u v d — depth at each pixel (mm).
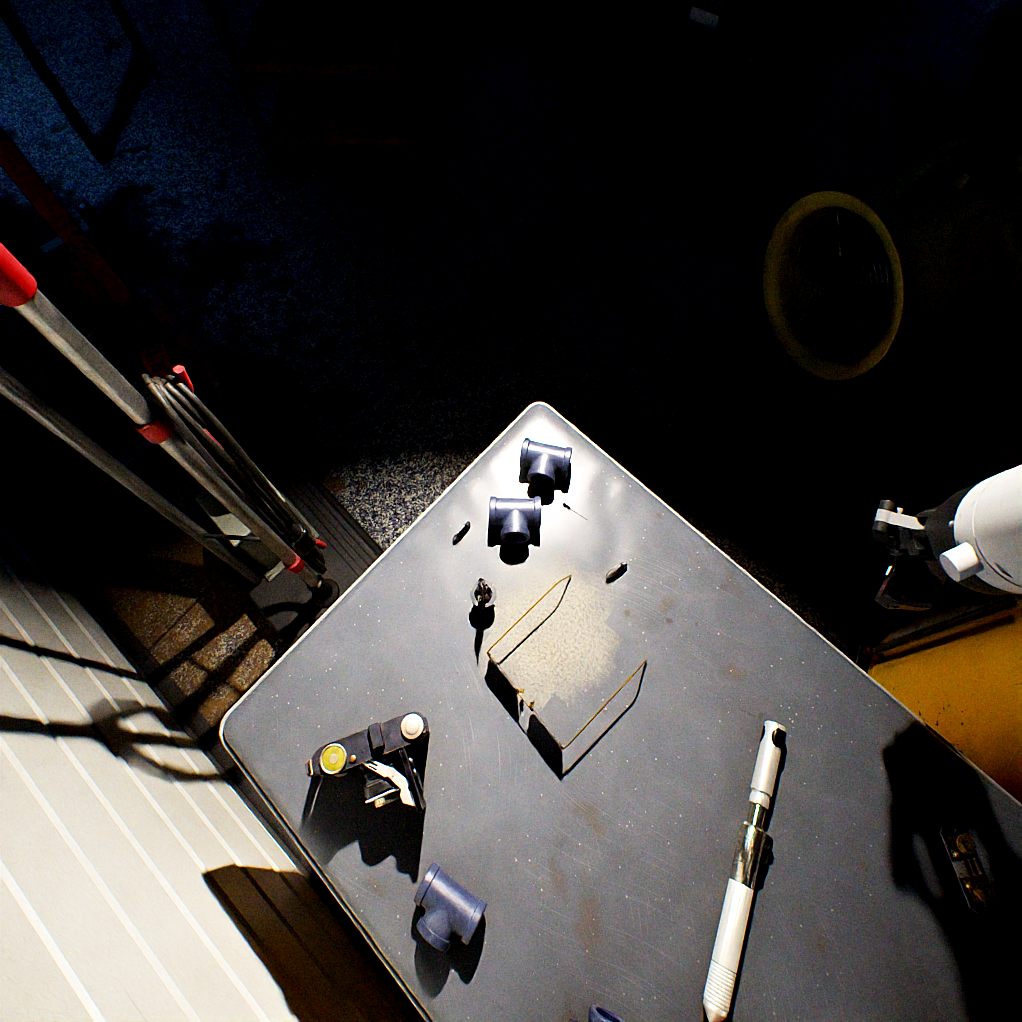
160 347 1315
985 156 1073
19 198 1706
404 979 566
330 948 886
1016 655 725
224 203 1691
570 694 658
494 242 1624
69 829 631
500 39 1973
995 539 335
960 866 582
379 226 1651
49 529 1308
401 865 596
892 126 1791
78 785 706
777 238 1311
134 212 1680
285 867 985
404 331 1510
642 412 1411
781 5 1627
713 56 1486
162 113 1844
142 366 915
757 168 1726
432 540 731
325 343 1497
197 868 770
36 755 687
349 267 1594
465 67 1918
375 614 695
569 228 1642
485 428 1398
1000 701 744
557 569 714
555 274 1578
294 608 1171
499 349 1485
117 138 1801
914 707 904
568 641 680
